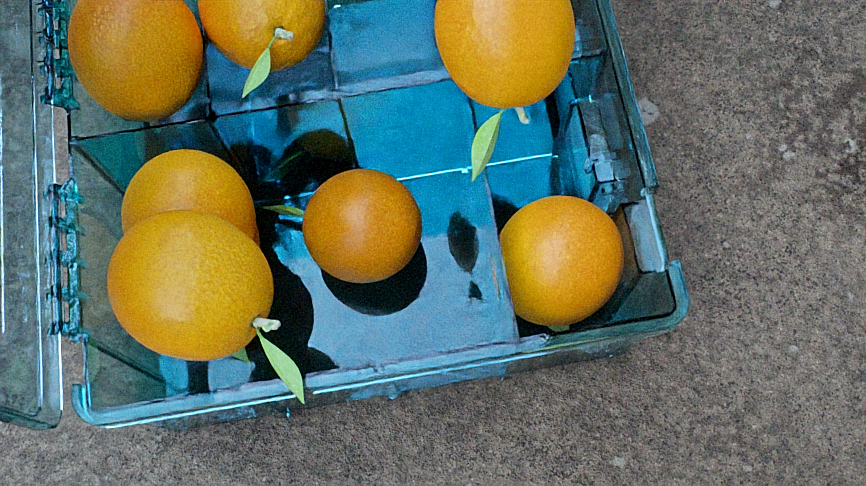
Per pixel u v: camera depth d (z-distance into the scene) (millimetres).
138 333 412
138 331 411
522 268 478
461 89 466
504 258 488
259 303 417
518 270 480
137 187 471
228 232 422
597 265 472
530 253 474
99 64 467
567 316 487
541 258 471
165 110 495
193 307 400
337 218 523
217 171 478
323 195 536
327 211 528
